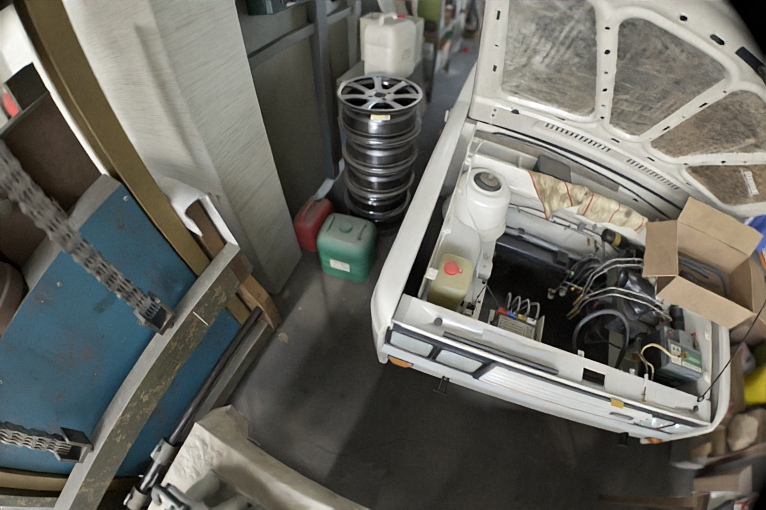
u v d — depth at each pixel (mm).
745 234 625
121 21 514
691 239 846
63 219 443
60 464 581
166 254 849
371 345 1639
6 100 942
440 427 1405
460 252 1212
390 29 1312
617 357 1133
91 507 624
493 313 1062
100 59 656
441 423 1416
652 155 813
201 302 952
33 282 466
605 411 821
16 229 450
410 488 1252
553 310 1715
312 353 1618
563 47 600
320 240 1611
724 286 771
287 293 1804
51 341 534
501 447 1331
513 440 1344
